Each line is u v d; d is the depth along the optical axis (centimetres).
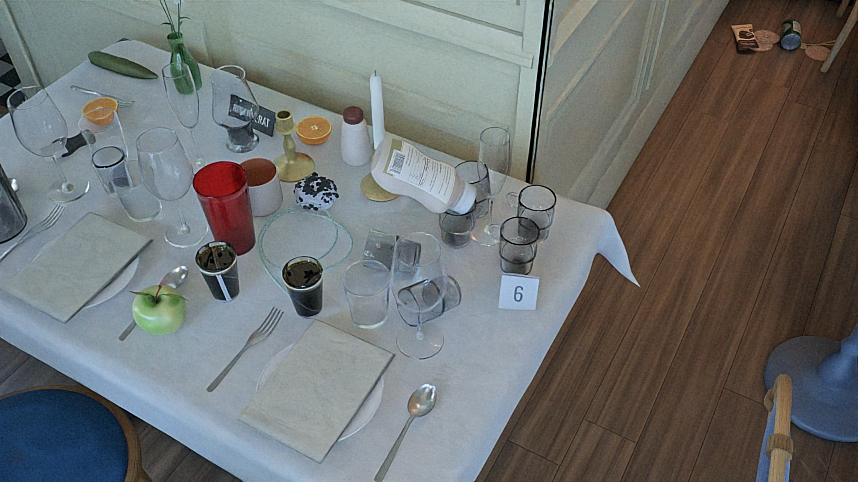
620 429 201.0
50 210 150.0
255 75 185.7
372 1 152.4
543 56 140.2
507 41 142.7
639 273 235.8
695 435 199.8
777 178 263.2
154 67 180.7
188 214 149.1
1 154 160.9
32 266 137.2
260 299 135.2
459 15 145.6
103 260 138.0
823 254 240.4
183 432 125.5
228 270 128.5
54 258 138.4
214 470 194.2
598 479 192.0
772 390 125.0
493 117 157.4
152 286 128.4
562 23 144.8
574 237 143.8
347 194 152.4
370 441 117.0
